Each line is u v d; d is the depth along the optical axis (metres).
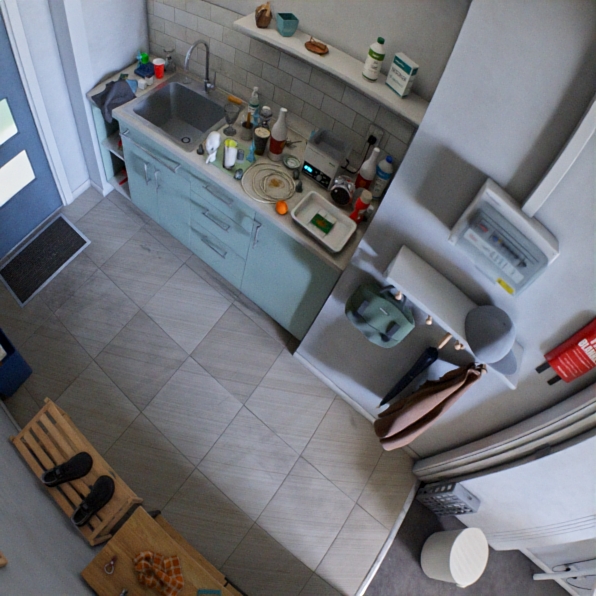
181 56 2.256
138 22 2.187
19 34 1.755
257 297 2.295
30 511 1.197
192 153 1.904
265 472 1.965
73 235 2.756
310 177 1.814
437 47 1.172
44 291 2.522
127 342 2.350
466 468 1.468
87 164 2.825
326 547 1.741
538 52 0.528
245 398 2.181
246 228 1.937
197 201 2.115
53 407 1.753
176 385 2.218
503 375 0.951
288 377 2.245
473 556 1.356
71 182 2.826
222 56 2.030
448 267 1.106
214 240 2.249
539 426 0.992
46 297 2.498
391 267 1.215
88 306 2.471
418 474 1.877
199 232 2.319
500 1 0.533
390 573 1.629
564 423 0.873
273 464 1.987
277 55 1.772
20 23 1.718
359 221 1.656
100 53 2.108
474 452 1.384
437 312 1.069
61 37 1.930
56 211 2.882
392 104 1.319
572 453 0.839
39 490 1.493
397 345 1.536
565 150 0.579
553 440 0.947
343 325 1.755
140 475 1.952
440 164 0.928
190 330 2.398
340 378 2.070
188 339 2.367
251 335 2.384
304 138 1.991
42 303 2.475
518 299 0.932
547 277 0.806
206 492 1.912
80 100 2.256
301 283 1.878
